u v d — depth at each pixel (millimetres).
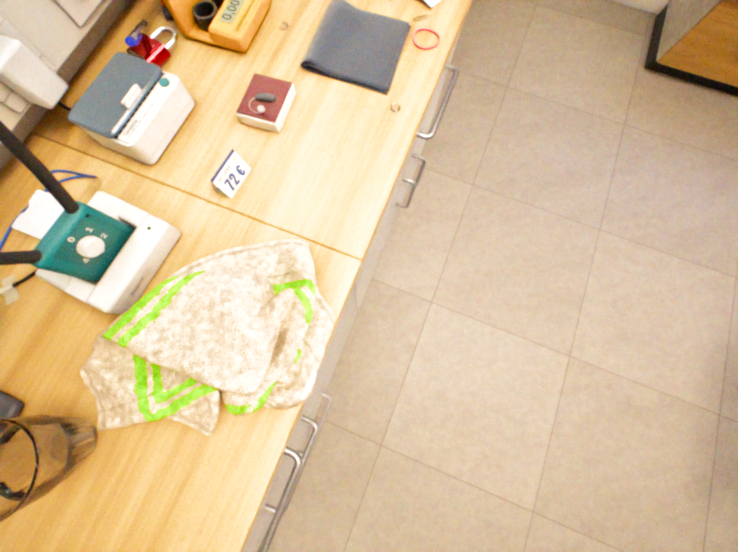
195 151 432
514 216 1379
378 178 423
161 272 391
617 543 1087
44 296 384
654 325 1267
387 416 1183
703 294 1298
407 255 1335
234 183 412
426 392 1204
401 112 448
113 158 429
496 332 1259
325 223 408
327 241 402
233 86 458
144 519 328
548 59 1584
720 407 1194
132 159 429
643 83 1550
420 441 1163
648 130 1486
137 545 322
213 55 472
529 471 1140
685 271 1321
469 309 1280
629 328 1264
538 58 1585
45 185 271
